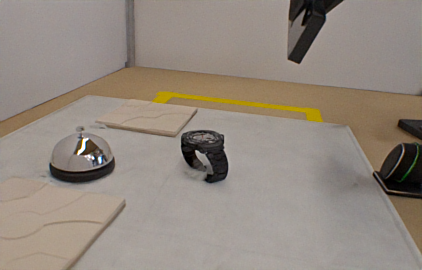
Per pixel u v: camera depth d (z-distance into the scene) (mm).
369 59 1029
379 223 408
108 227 368
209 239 360
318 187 478
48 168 477
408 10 966
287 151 586
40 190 408
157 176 477
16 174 457
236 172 503
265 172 509
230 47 1087
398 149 456
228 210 412
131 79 986
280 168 524
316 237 376
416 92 1039
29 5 661
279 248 354
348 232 388
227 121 706
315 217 411
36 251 311
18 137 565
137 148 557
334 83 1071
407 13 969
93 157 446
